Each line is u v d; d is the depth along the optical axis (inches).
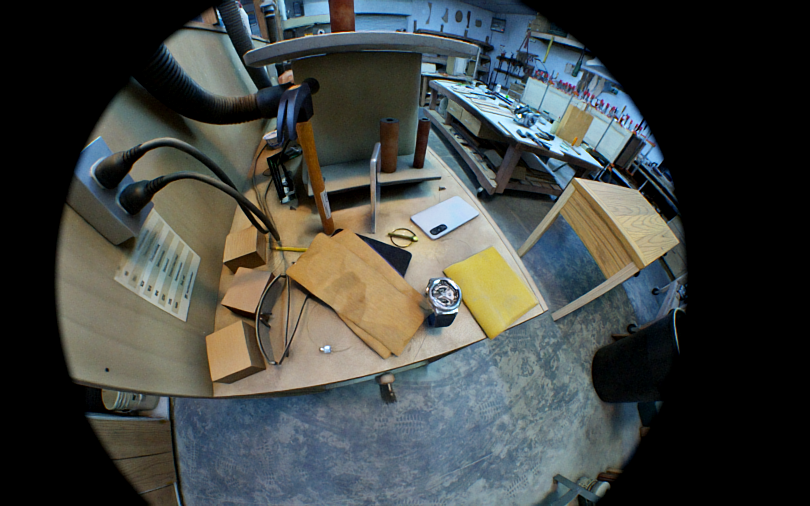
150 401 29.91
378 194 14.38
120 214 4.47
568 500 16.42
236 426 34.37
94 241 4.03
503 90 148.01
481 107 53.79
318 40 6.18
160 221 8.26
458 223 16.07
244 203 7.36
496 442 31.97
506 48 111.88
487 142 75.27
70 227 2.83
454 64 108.03
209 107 9.50
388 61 10.26
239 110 11.88
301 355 11.42
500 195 71.34
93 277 3.95
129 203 4.59
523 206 68.52
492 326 11.45
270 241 15.93
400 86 12.14
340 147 15.99
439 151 88.69
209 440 31.77
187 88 6.83
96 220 3.82
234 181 18.54
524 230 61.65
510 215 65.34
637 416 25.49
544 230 44.62
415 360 11.19
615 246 24.81
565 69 74.71
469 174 78.25
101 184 3.33
